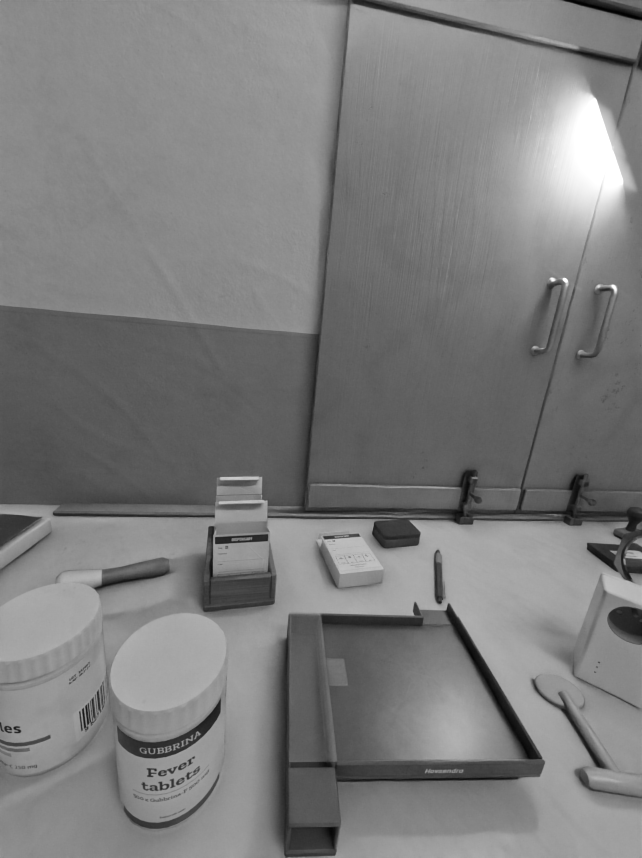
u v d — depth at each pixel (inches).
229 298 23.58
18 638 10.10
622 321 26.18
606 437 28.84
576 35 20.49
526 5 19.78
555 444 28.39
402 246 22.75
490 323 24.92
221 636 10.75
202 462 26.47
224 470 26.87
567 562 24.25
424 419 26.30
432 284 23.65
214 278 23.12
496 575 22.16
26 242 21.26
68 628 10.56
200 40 19.71
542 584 21.68
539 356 26.10
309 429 26.84
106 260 22.05
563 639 17.59
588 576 22.89
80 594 11.89
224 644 10.49
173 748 8.97
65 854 9.16
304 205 22.63
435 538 25.80
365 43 19.57
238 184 21.84
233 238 22.63
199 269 22.86
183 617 11.33
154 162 20.98
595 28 20.52
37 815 9.83
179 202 21.70
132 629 15.99
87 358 23.47
